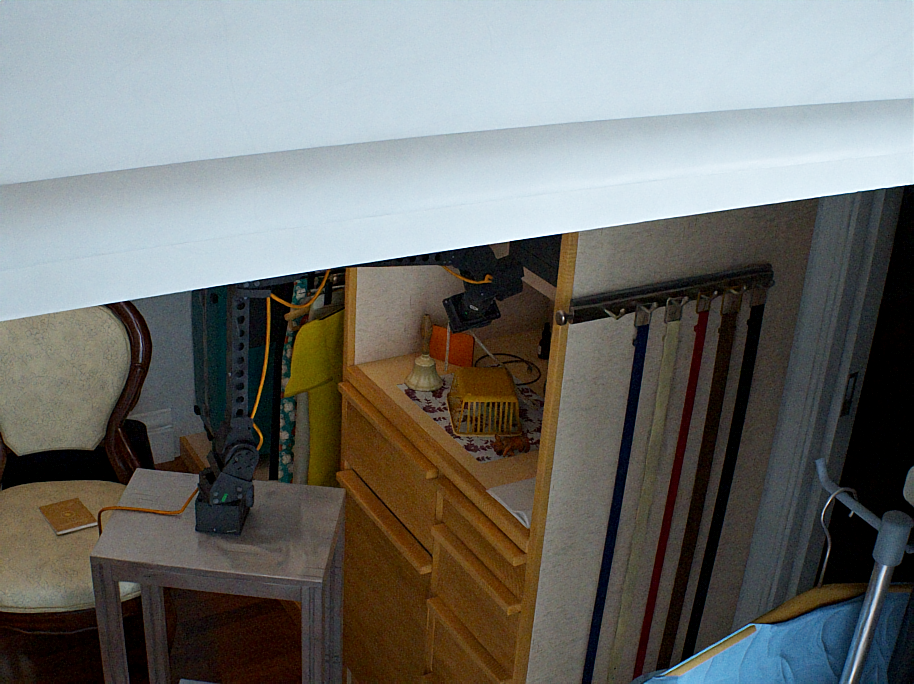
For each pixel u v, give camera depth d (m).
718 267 2.033
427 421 2.450
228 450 2.250
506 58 0.206
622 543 2.195
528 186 0.220
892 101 0.265
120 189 0.180
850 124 0.257
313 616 2.233
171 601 2.774
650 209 0.252
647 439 2.114
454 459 2.322
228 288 2.151
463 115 0.208
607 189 0.243
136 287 0.199
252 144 0.190
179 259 0.201
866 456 4.289
